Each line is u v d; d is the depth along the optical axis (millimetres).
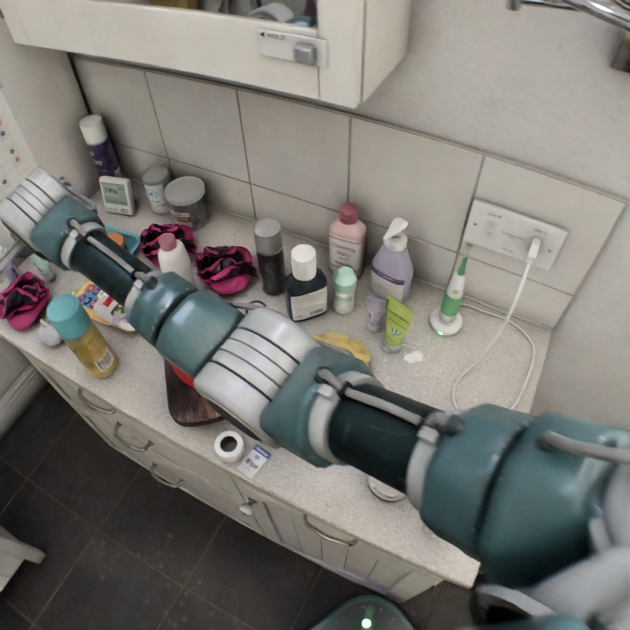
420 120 685
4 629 1258
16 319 852
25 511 1472
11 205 475
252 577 1367
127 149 1050
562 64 530
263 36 504
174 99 867
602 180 613
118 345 853
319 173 846
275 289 892
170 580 1359
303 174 865
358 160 784
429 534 643
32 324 883
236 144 885
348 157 790
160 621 1289
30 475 1548
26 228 479
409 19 575
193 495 1404
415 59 617
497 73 579
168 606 1314
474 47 567
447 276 885
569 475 206
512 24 524
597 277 732
